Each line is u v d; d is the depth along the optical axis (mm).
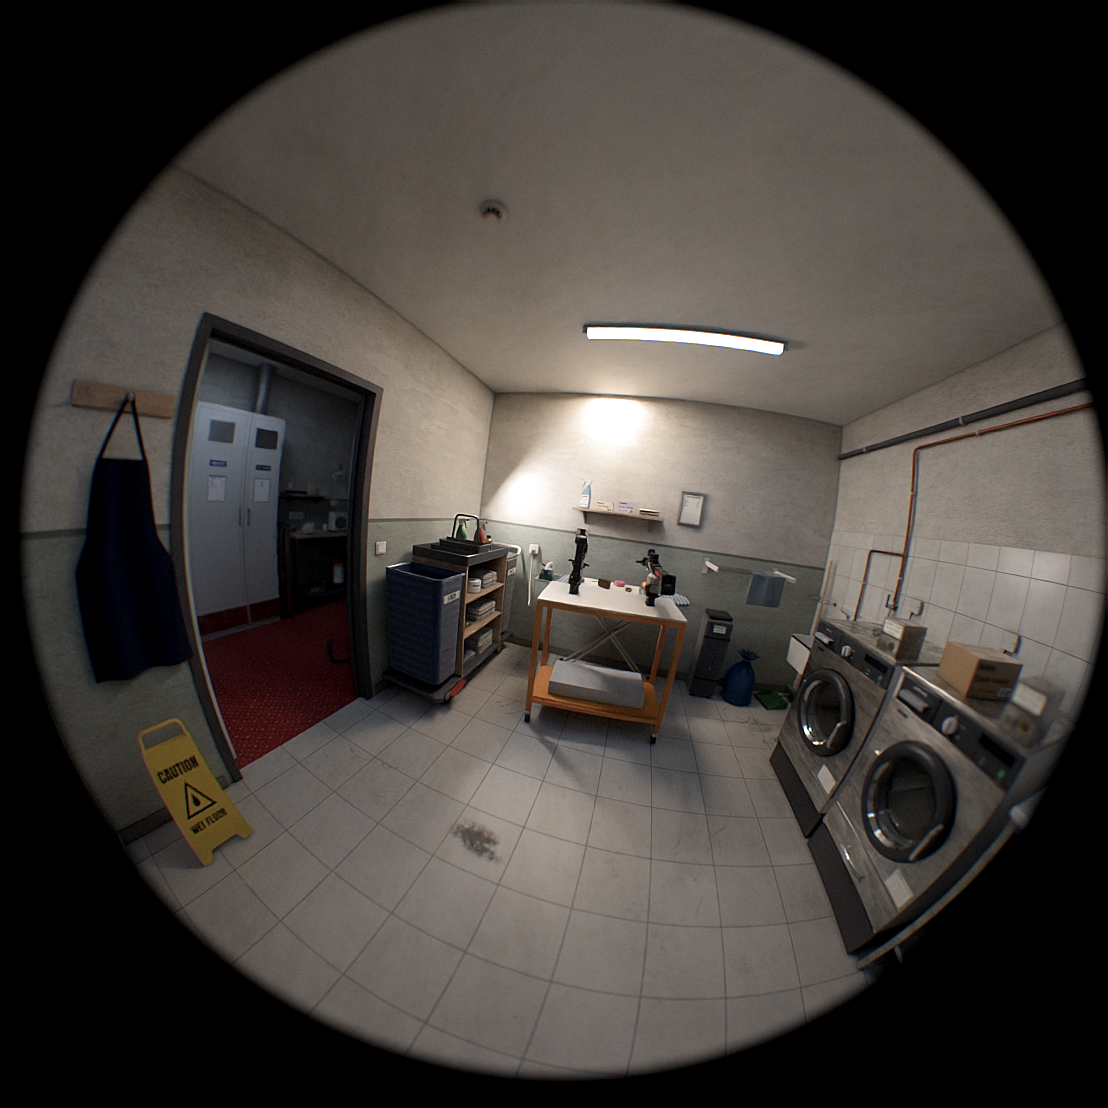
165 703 506
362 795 977
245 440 1762
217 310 554
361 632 1599
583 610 1655
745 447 2243
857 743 810
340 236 774
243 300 634
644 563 1965
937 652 781
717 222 685
